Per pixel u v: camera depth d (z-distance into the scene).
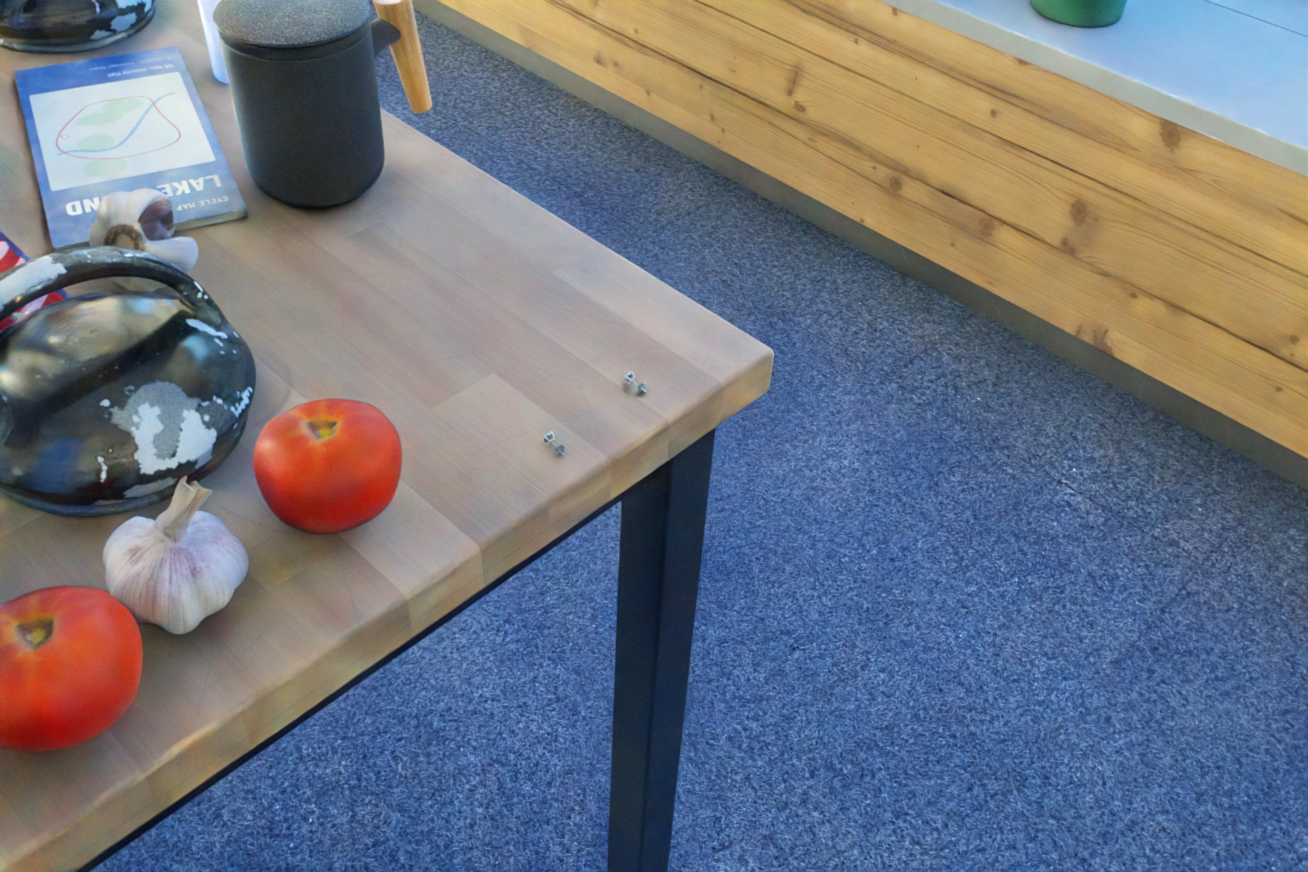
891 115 1.830
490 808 1.277
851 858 1.255
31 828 0.452
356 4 0.701
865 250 2.048
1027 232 1.758
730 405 0.670
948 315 1.933
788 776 1.321
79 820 0.459
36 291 0.525
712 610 1.481
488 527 0.571
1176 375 1.697
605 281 0.715
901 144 1.842
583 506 0.611
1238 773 1.349
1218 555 1.585
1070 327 1.784
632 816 0.984
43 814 0.457
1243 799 1.326
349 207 0.759
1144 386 1.787
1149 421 1.770
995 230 1.796
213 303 0.602
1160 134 1.547
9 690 0.437
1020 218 1.755
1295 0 1.726
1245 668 1.455
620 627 0.840
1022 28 1.618
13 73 0.861
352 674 0.539
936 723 1.379
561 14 2.250
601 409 0.634
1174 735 1.382
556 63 2.388
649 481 0.723
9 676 0.437
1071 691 1.419
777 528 1.584
